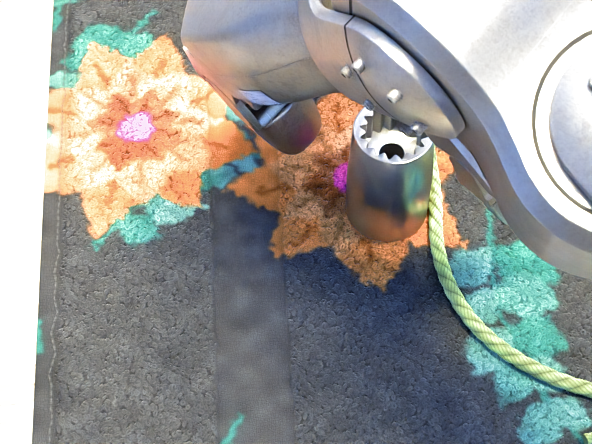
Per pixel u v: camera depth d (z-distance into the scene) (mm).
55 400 462
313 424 457
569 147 283
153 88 535
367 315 480
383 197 473
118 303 483
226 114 528
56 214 503
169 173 513
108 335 476
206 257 493
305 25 337
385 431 456
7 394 467
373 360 470
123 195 507
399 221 485
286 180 511
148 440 454
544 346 473
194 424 457
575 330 477
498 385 465
